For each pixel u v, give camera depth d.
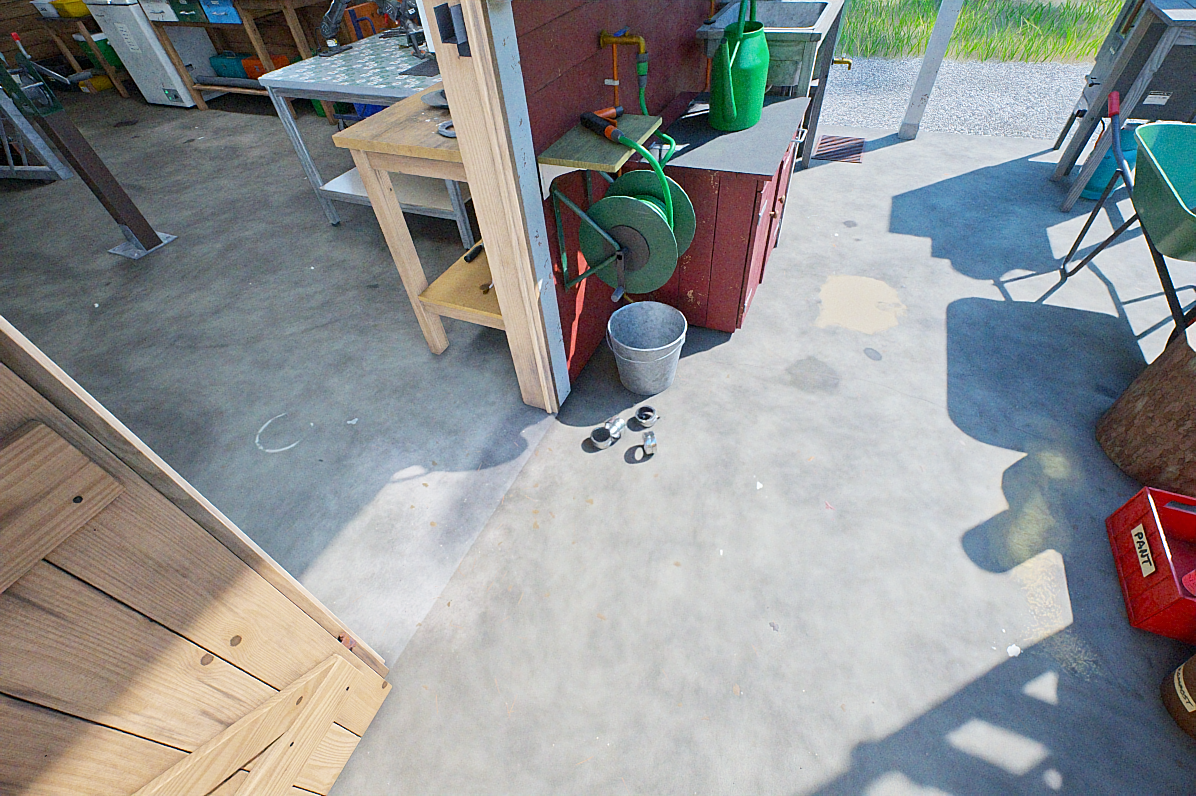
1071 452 1.664
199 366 2.253
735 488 1.650
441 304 1.962
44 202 3.609
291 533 1.641
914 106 3.307
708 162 1.742
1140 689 1.207
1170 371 1.450
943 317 2.162
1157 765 1.111
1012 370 1.928
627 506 1.629
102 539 0.634
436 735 1.231
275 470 1.823
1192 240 1.616
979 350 2.012
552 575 1.487
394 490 1.730
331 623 1.096
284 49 4.760
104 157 4.171
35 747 0.621
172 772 0.780
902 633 1.321
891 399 1.867
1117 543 1.428
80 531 0.612
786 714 1.214
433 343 2.162
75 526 0.587
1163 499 1.374
